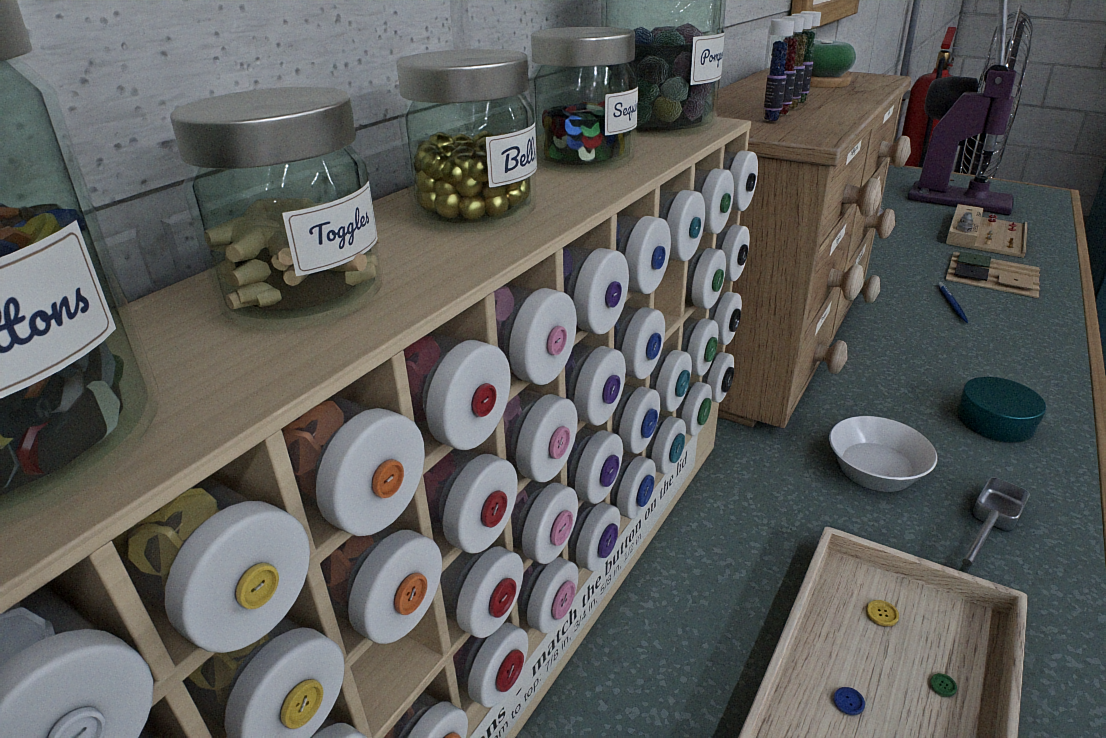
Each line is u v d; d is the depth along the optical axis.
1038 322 0.842
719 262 0.476
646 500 0.464
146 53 0.250
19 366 0.145
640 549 0.531
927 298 0.904
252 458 0.205
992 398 0.653
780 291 0.591
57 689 0.146
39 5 0.216
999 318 0.853
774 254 0.579
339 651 0.229
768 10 0.835
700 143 0.441
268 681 0.203
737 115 0.612
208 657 0.196
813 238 0.555
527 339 0.284
